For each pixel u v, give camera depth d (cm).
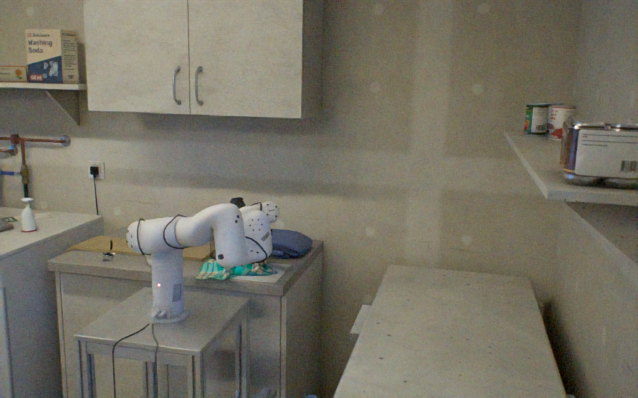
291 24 217.6
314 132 255.9
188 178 274.2
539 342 177.6
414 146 246.7
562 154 119.2
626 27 155.6
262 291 208.7
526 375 157.7
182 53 229.7
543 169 130.2
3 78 270.1
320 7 240.0
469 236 248.0
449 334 181.9
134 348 170.9
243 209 197.3
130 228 177.5
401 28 239.5
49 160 290.4
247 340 206.1
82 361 175.6
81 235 261.0
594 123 108.2
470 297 212.9
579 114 211.1
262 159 263.8
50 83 262.2
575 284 198.5
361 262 261.4
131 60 235.4
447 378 155.3
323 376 275.7
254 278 213.1
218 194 272.0
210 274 214.5
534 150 164.6
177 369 227.7
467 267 250.5
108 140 280.6
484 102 237.0
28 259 229.5
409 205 251.7
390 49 242.1
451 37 235.6
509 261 245.9
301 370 240.1
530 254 243.3
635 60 145.2
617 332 145.1
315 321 259.2
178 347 167.8
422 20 237.1
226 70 226.7
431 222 250.7
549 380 155.3
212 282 212.9
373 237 258.0
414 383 152.4
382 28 241.3
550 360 166.4
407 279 230.5
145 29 231.6
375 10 240.7
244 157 265.7
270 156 262.7
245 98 226.9
